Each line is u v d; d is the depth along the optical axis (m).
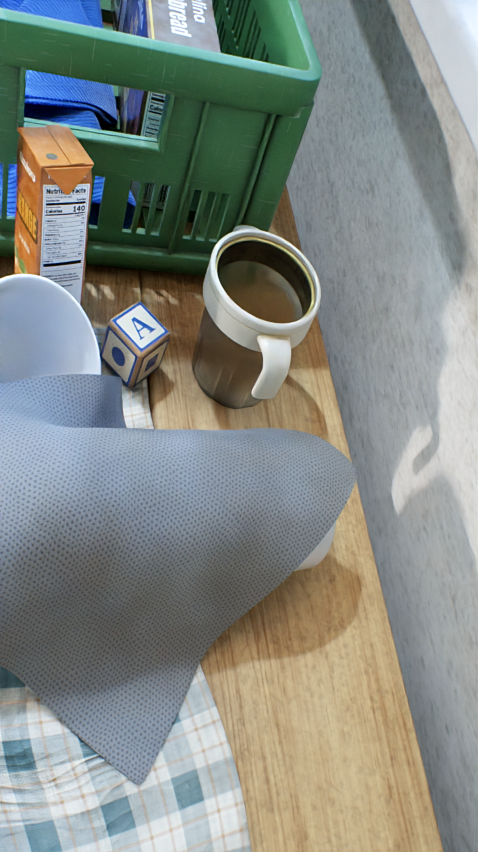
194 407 0.530
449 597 0.476
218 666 0.435
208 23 0.553
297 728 0.430
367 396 0.594
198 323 0.574
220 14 0.680
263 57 0.570
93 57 0.439
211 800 0.394
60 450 0.374
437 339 0.501
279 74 0.471
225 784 0.400
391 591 0.545
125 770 0.388
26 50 0.428
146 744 0.398
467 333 0.469
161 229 0.556
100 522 0.366
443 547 0.484
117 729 0.397
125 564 0.377
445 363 0.491
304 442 0.447
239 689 0.431
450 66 0.430
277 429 0.462
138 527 0.375
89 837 0.368
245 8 0.613
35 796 0.370
